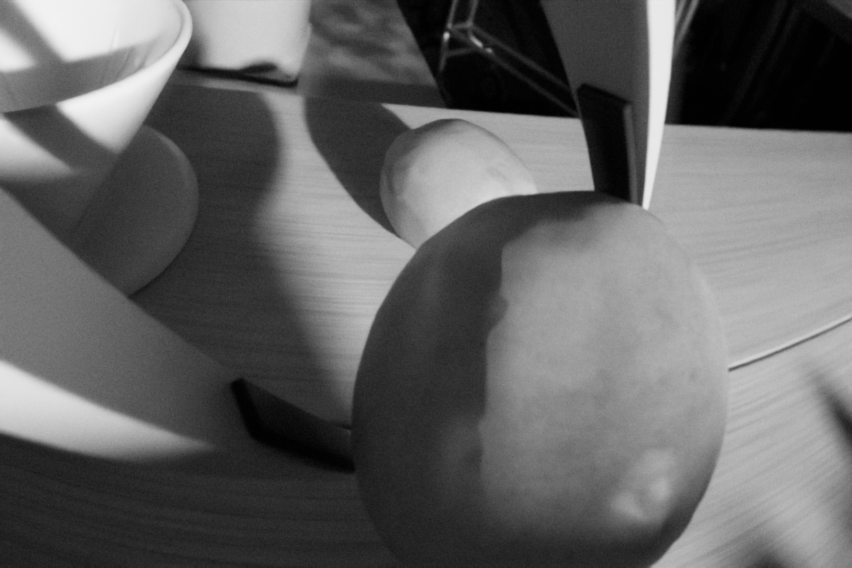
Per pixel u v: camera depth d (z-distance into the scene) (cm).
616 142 5.8
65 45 20.1
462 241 5.7
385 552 8.1
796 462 7.1
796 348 11.3
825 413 8.2
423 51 206.0
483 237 5.5
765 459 7.8
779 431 8.5
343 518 9.0
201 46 41.7
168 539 8.1
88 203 14.7
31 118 10.3
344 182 21.2
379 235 18.5
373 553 8.1
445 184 15.1
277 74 42.4
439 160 15.6
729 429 9.4
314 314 15.1
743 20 184.9
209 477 9.9
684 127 26.9
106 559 7.3
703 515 7.0
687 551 6.2
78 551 7.3
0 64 18.3
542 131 25.7
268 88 41.2
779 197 20.2
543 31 241.4
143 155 20.8
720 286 15.2
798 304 13.3
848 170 22.2
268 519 8.9
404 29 54.5
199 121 24.2
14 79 18.9
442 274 5.4
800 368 10.4
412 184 15.8
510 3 274.5
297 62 44.6
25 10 18.9
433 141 16.3
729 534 6.0
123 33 19.1
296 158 22.4
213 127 23.9
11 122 10.1
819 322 12.0
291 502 9.4
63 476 9.1
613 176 6.4
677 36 98.3
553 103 126.6
